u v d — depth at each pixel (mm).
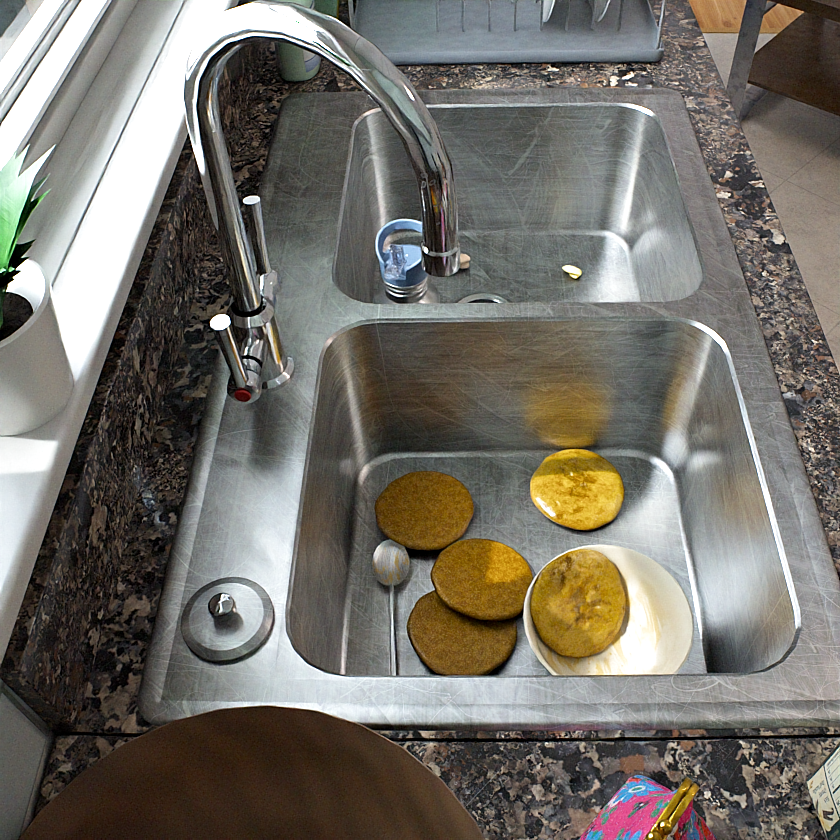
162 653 618
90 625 612
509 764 564
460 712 584
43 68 683
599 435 947
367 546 896
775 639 659
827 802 514
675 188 974
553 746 571
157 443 748
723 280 857
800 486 694
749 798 544
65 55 696
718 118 1053
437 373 884
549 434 947
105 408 645
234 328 729
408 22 1229
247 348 726
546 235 1211
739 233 908
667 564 871
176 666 612
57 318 496
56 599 560
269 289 780
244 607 633
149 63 799
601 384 891
